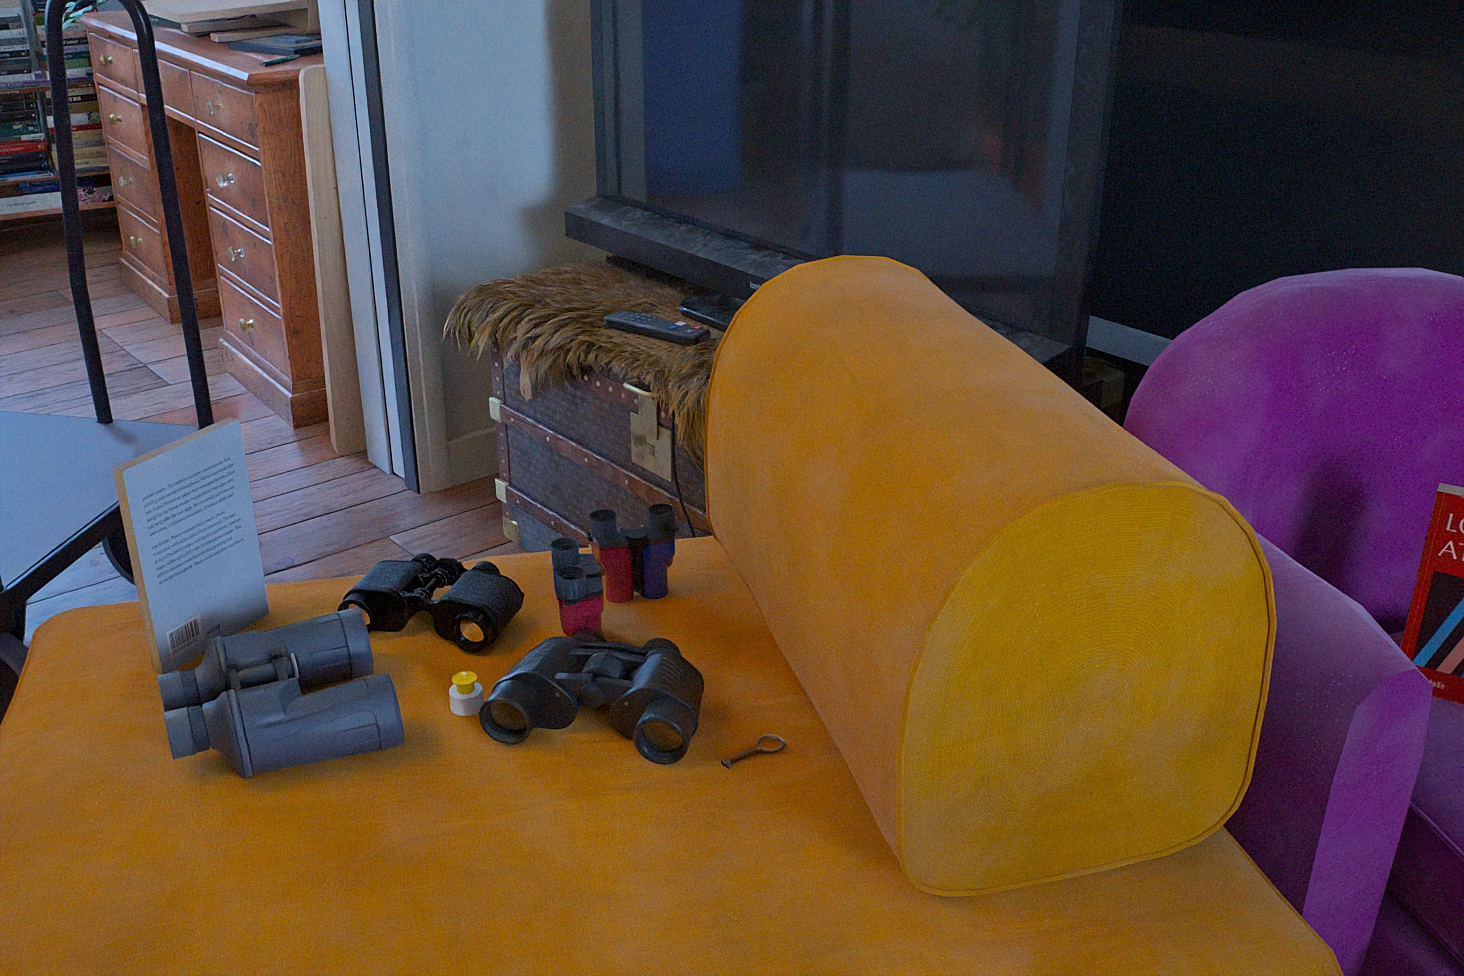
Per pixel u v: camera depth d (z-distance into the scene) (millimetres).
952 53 1814
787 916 1065
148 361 3467
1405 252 1954
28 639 2267
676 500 2100
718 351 1473
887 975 1008
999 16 1740
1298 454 1447
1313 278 1475
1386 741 1154
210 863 1112
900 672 1000
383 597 1416
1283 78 2022
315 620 1334
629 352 2094
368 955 1023
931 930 1051
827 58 1989
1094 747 1049
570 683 1267
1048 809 1074
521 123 2653
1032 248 1802
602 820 1169
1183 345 1439
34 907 1062
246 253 3090
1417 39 1859
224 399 3234
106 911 1060
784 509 1254
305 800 1187
